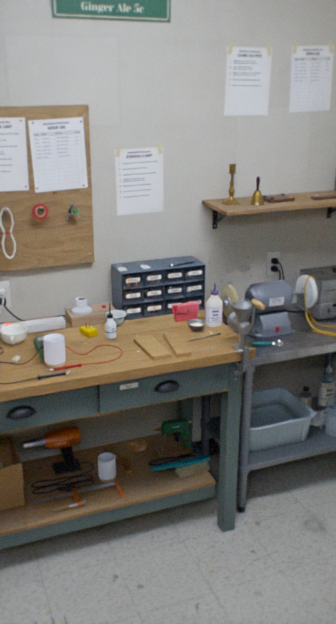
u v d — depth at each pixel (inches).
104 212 107.23
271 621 92.64
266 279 123.34
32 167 99.42
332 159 119.85
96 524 104.21
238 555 105.13
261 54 108.03
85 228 105.72
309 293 113.20
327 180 120.97
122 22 98.31
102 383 89.30
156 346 95.93
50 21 94.61
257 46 107.36
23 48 94.49
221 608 94.85
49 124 98.20
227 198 114.00
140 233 110.81
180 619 92.96
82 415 91.47
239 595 97.19
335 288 116.60
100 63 99.13
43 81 97.00
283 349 106.11
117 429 122.31
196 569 102.20
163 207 110.73
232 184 108.40
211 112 108.25
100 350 96.25
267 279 123.43
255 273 121.99
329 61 112.99
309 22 109.29
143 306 108.12
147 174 107.73
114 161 105.00
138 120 104.20
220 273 119.21
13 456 107.26
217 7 102.81
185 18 101.55
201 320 104.20
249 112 110.70
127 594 97.35
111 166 105.09
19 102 96.75
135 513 106.36
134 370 90.47
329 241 125.75
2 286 104.90
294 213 120.73
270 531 110.57
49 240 104.20
